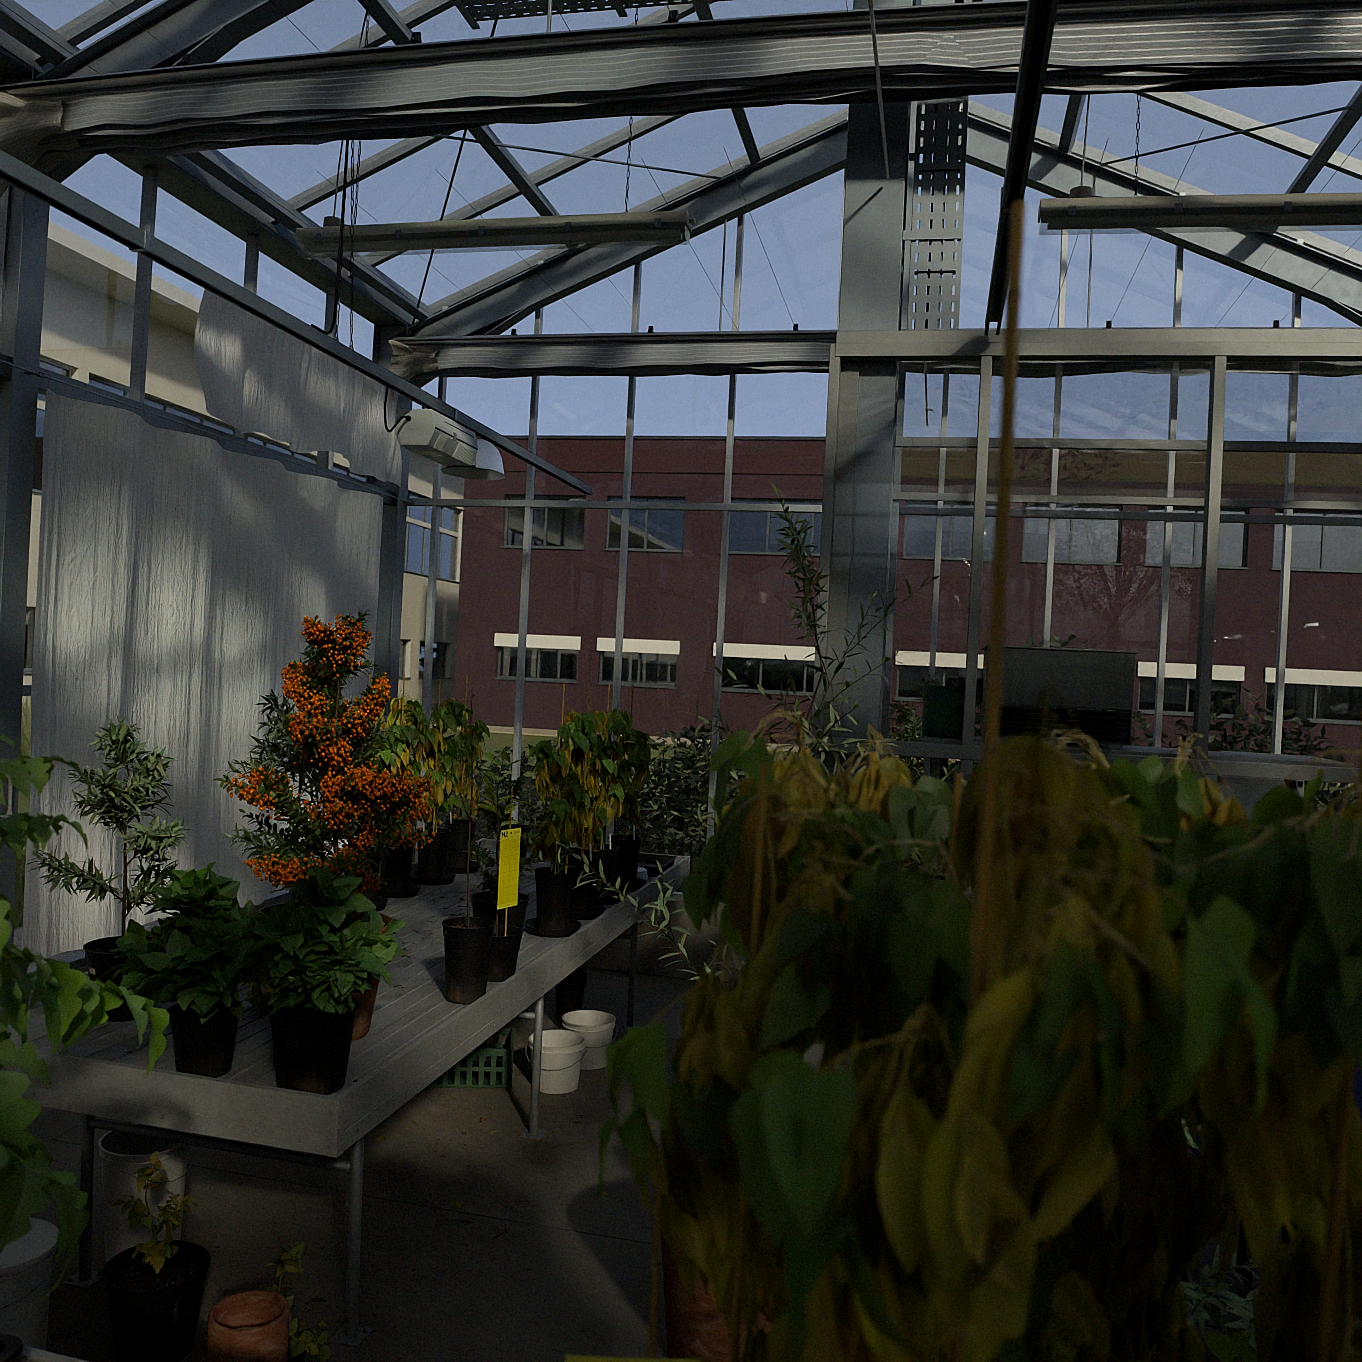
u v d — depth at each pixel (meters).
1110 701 3.310
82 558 4.196
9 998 1.403
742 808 1.045
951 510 6.193
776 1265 0.920
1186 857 0.942
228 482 5.099
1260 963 0.612
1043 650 3.351
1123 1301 0.980
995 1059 0.484
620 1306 3.085
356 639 2.930
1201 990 0.457
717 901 1.116
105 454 4.238
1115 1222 1.008
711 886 1.054
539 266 6.580
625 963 6.568
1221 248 5.826
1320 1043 0.559
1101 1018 0.474
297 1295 3.044
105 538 4.254
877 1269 0.516
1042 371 5.877
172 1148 3.151
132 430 4.340
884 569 3.378
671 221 3.859
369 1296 3.062
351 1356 2.786
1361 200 3.397
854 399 3.382
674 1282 2.775
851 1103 0.485
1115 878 0.506
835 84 3.168
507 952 3.559
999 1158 0.484
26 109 3.632
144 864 4.641
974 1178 0.479
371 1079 2.563
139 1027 1.508
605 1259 3.334
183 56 3.522
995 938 0.596
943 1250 0.483
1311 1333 0.811
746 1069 0.808
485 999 3.223
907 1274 0.510
